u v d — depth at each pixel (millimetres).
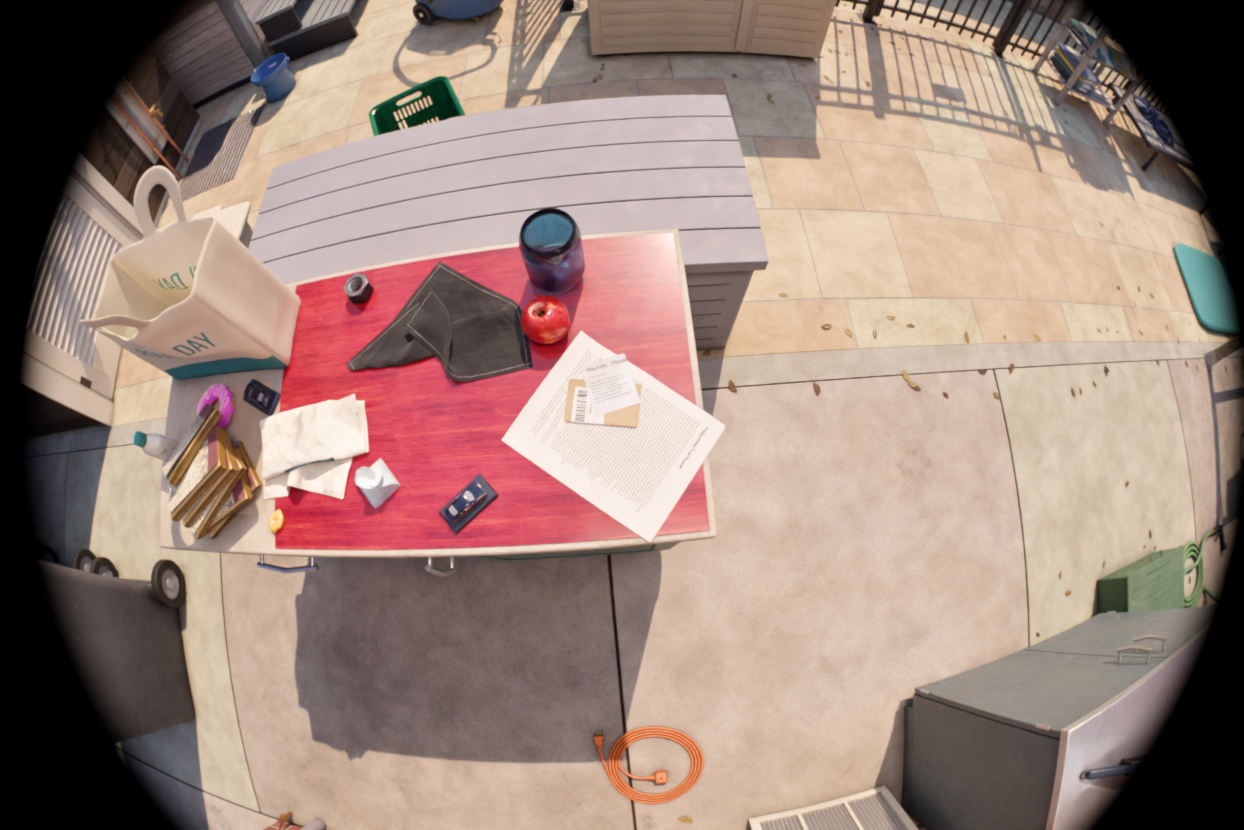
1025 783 823
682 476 870
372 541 841
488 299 950
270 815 1396
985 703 1134
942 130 2222
